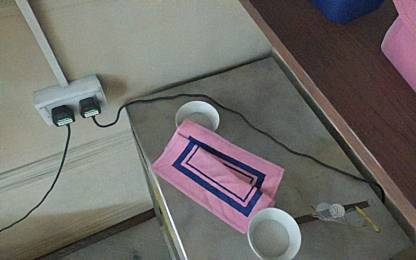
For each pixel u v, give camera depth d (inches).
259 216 26.51
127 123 38.48
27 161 35.93
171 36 30.44
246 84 35.07
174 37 30.71
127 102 32.60
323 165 30.20
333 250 26.29
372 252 26.44
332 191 29.05
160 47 30.94
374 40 17.88
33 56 25.69
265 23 18.07
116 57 29.54
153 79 34.17
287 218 26.47
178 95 33.25
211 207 27.35
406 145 14.29
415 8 14.51
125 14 26.33
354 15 18.41
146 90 35.12
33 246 54.90
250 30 34.84
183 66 34.63
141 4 26.25
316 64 16.56
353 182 29.69
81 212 52.60
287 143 31.40
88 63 28.69
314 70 16.32
